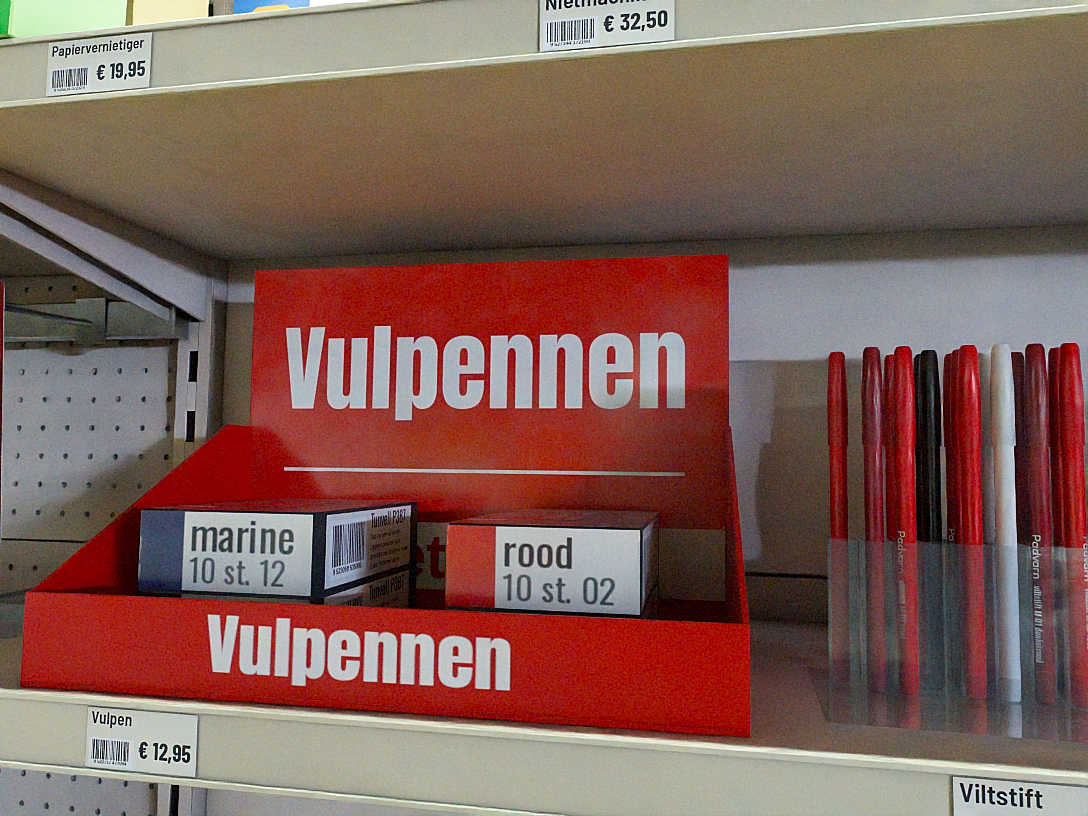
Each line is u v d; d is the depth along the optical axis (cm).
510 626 35.3
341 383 58.6
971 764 30.0
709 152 45.1
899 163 46.3
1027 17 30.3
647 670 34.1
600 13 33.6
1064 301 57.4
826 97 38.2
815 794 30.8
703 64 35.3
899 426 39.7
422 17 35.3
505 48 34.4
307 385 59.1
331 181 50.4
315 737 34.9
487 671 35.3
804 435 60.2
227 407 69.7
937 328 58.9
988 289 58.5
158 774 36.2
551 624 35.0
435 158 46.4
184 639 38.0
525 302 56.6
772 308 61.3
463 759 33.6
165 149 45.6
